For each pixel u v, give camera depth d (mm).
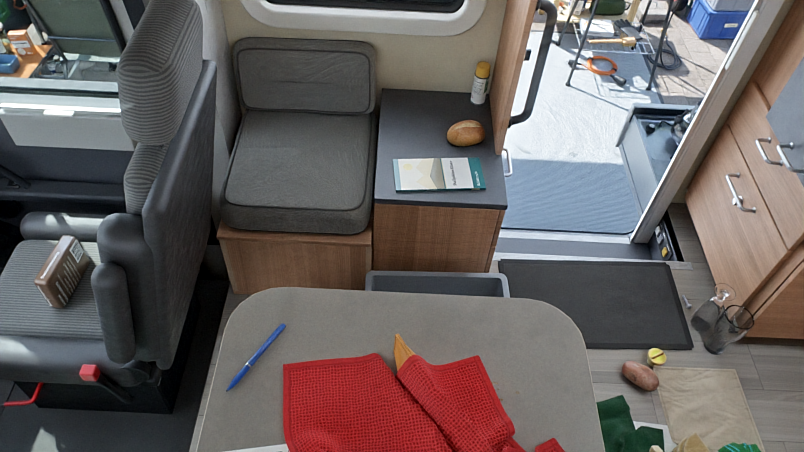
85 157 1886
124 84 988
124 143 1759
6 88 1770
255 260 1801
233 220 1669
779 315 1729
